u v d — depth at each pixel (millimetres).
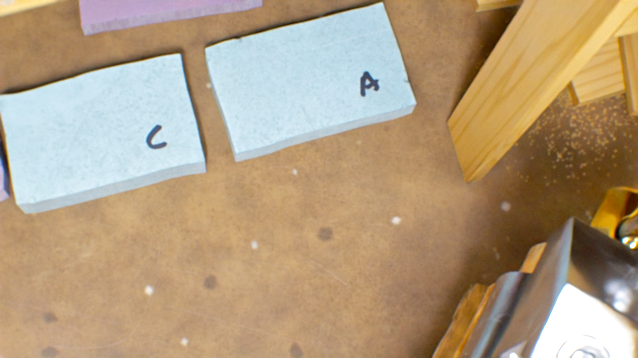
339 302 1244
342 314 1242
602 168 1296
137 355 1218
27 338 1213
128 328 1223
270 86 1250
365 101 1253
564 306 710
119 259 1238
